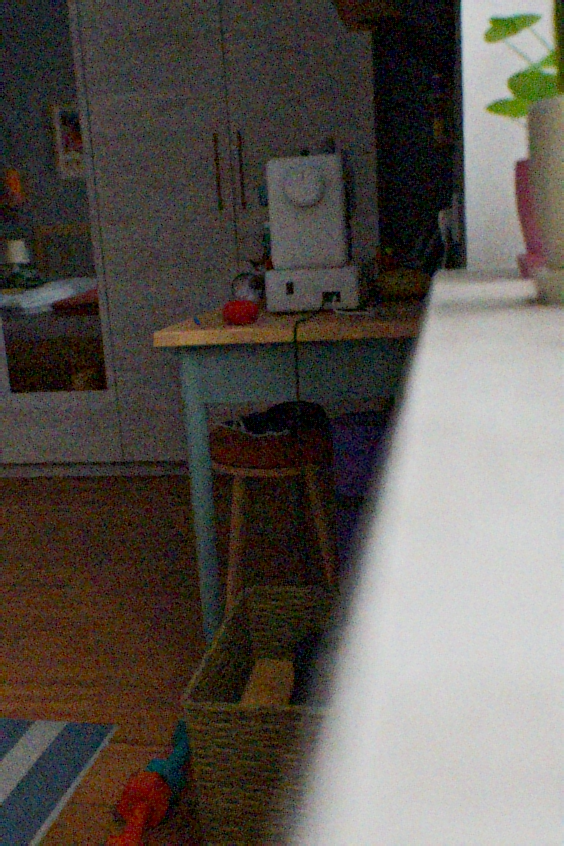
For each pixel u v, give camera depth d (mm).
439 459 209
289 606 1559
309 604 1553
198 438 1639
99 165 3238
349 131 3065
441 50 1833
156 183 3217
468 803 86
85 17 3135
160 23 3096
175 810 1469
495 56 874
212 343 1565
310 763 105
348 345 1565
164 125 3168
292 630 1571
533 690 106
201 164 3175
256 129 3116
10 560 2678
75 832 1430
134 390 3399
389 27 1841
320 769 99
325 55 3026
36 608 2315
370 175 3084
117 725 1736
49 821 1453
